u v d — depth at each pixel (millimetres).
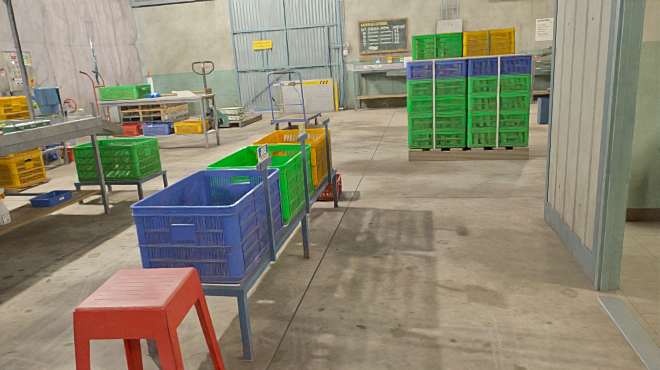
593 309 2011
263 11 10668
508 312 2031
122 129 4104
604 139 2048
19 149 3013
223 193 2409
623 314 1952
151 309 1340
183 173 5212
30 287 2588
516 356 1737
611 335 1824
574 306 2044
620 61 1899
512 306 2076
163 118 9860
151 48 11449
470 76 4794
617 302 2045
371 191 4019
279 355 1836
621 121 1954
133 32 11240
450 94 4882
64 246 3186
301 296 2290
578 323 1917
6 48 7849
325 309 2155
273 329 2020
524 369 1664
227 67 11210
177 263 1793
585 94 2309
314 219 3399
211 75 11335
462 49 5871
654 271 2300
